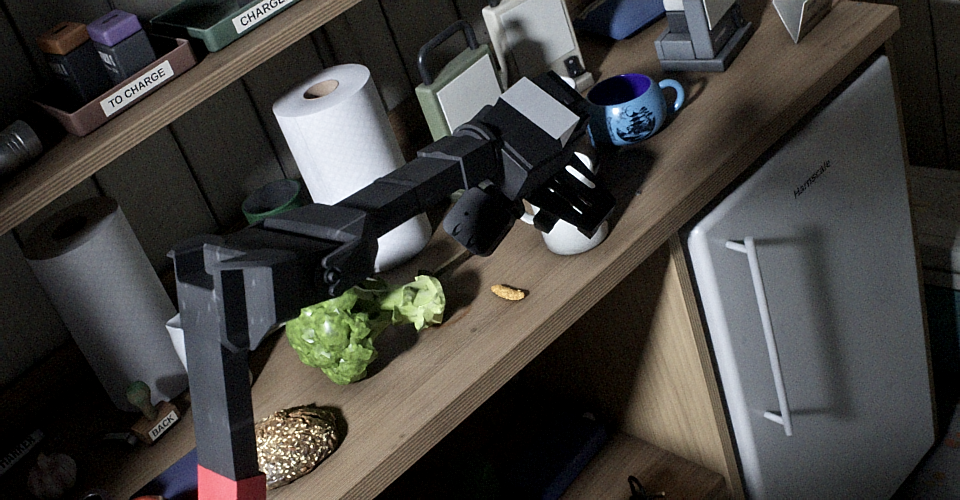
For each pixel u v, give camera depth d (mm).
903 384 1927
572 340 1763
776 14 1733
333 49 1621
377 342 1359
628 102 1507
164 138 1493
